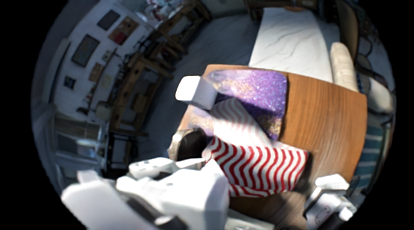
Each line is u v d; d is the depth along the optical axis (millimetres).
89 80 1039
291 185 107
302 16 411
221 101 246
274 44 466
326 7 549
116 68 1542
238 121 206
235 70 256
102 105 1388
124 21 1228
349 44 259
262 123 188
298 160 128
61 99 601
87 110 1113
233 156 153
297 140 149
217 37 1933
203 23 2528
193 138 187
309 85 164
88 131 1160
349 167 63
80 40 643
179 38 2292
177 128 1606
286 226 73
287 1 811
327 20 760
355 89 156
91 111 1260
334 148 103
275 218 99
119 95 1292
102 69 1203
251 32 1565
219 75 274
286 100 182
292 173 119
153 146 1762
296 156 133
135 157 1861
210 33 2116
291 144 153
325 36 853
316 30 346
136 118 2008
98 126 1399
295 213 84
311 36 361
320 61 320
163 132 1735
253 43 1465
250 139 180
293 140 153
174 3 1873
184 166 89
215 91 241
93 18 627
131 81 1439
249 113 207
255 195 123
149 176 52
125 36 1404
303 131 149
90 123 1227
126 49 1572
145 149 1865
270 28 510
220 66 288
